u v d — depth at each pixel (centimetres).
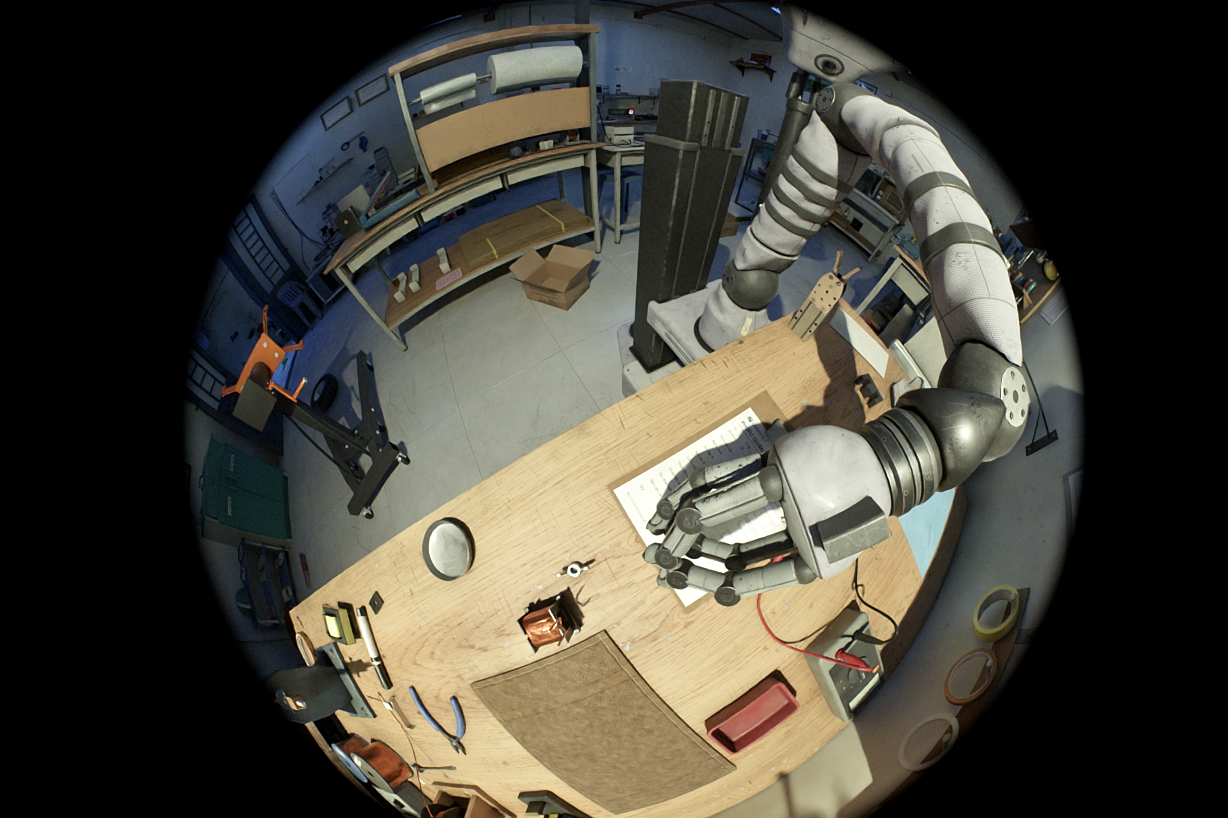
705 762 13.7
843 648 17.1
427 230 194.9
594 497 27.3
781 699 17.5
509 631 21.1
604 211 190.2
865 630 17.6
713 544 17.9
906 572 22.9
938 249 6.0
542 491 27.3
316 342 136.0
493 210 203.1
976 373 5.5
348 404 110.3
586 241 166.4
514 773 11.3
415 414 109.8
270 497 57.0
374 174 98.3
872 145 6.7
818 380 34.5
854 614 19.5
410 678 15.8
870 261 214.4
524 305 137.9
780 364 35.1
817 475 10.4
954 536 23.9
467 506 26.1
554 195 211.9
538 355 124.0
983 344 5.0
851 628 18.0
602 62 107.7
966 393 5.7
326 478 90.6
